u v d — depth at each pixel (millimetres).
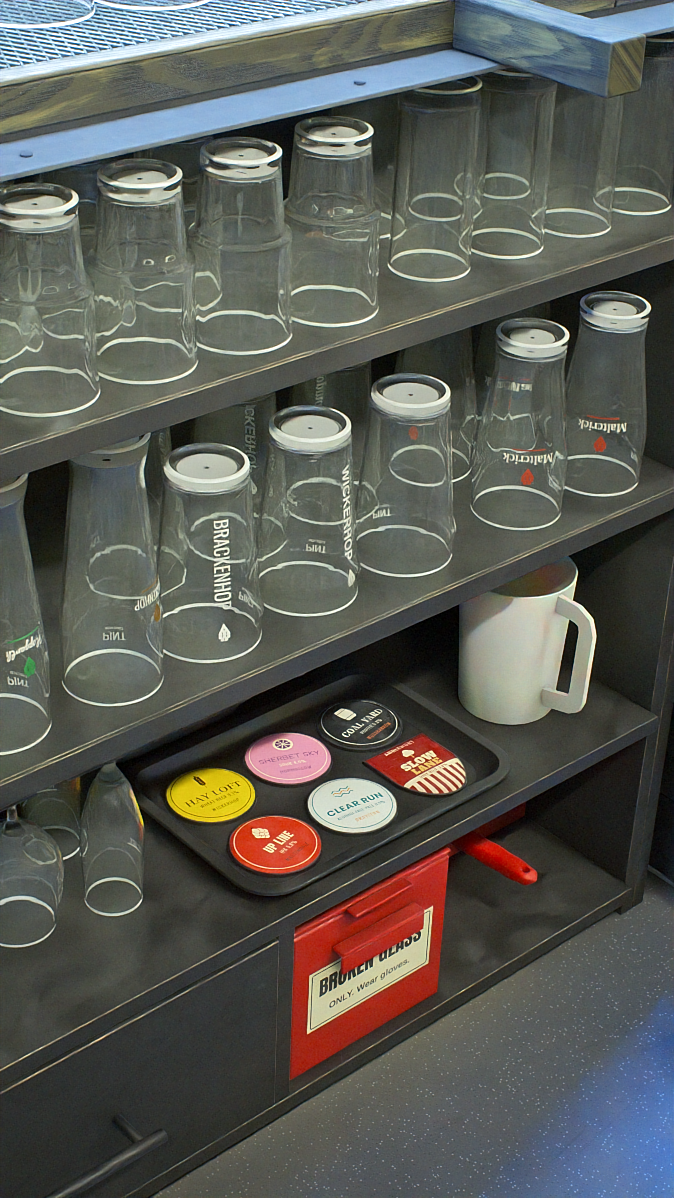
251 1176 1702
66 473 1706
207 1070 1620
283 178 1652
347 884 1646
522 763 1805
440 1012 1840
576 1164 1728
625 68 1300
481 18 1364
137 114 1237
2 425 1226
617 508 1690
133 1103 1570
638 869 2007
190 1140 1646
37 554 1583
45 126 1194
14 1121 1478
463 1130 1758
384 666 1938
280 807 1726
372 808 1718
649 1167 1729
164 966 1548
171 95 1246
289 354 1338
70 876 1640
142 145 1187
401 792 1752
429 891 1760
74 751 1350
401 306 1419
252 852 1659
